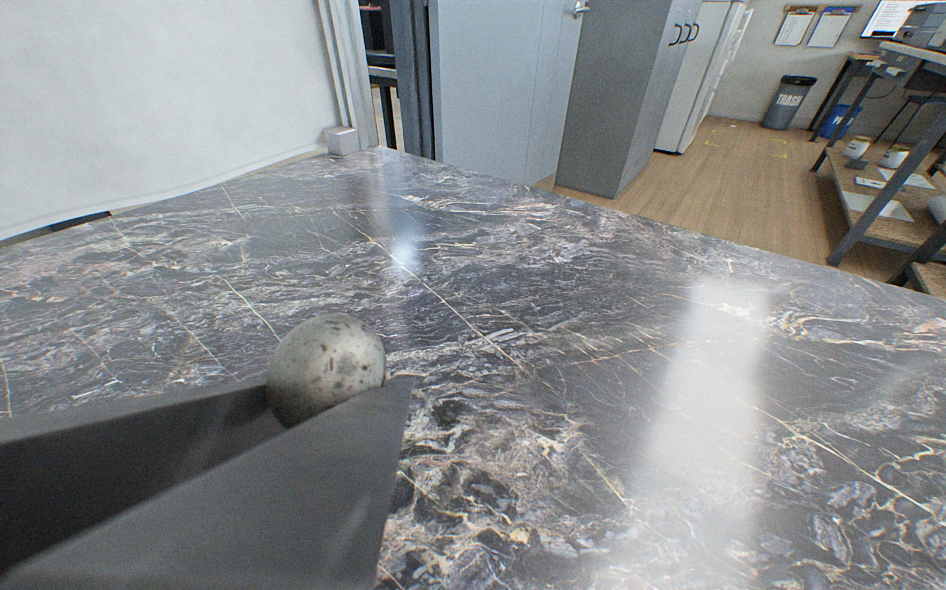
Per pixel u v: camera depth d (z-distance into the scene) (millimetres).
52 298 286
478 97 1319
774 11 3710
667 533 164
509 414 211
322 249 352
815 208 2303
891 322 283
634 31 1840
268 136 525
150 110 395
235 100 470
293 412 80
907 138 3607
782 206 2317
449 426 205
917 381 237
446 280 316
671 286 315
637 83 1946
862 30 3440
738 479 184
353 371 83
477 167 1488
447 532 163
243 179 491
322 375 80
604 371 238
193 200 435
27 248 343
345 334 87
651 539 162
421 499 174
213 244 355
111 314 273
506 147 1583
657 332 269
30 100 337
